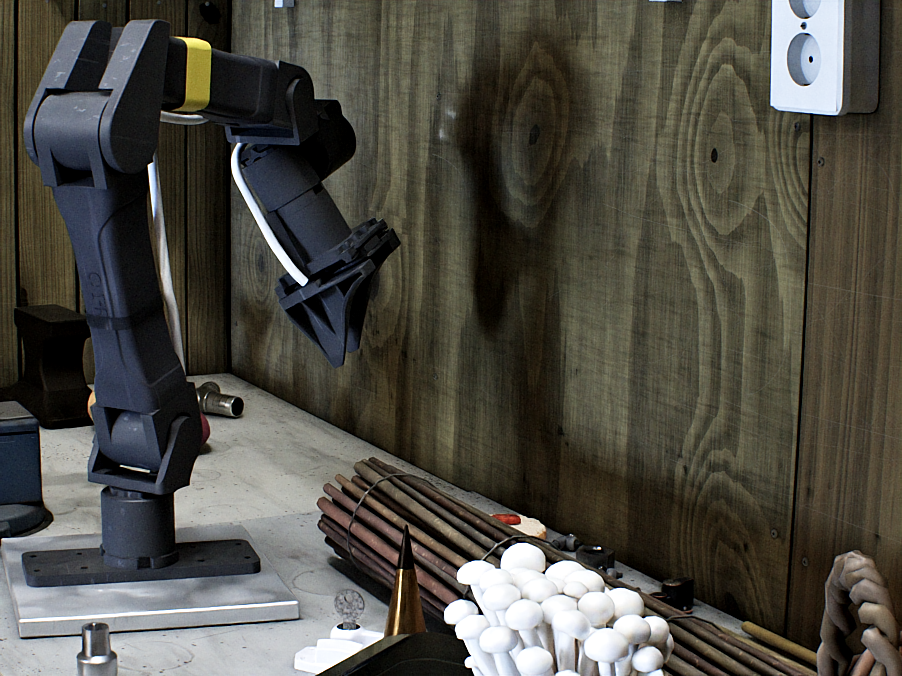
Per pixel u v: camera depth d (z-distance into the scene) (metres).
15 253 2.199
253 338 2.284
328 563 1.512
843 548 1.254
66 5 2.178
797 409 1.296
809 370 1.279
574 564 0.843
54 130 1.301
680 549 1.446
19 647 1.277
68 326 2.041
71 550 1.442
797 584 1.306
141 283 1.363
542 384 1.631
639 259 1.473
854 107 1.178
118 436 1.407
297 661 1.253
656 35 1.425
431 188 1.804
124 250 1.339
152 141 1.323
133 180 1.326
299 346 2.147
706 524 1.410
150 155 1.322
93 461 1.420
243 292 2.306
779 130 1.291
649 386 1.473
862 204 1.212
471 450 1.766
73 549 1.445
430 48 1.785
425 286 1.832
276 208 1.554
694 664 1.019
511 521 1.589
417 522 1.373
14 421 1.591
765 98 1.303
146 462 1.404
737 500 1.370
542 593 0.792
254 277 2.266
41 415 2.025
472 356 1.750
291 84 1.510
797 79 1.211
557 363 1.605
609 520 1.542
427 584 1.299
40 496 1.611
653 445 1.473
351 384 2.016
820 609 1.282
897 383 1.191
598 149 1.517
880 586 0.582
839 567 0.604
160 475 1.386
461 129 1.738
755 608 1.356
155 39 1.312
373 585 1.454
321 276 1.566
